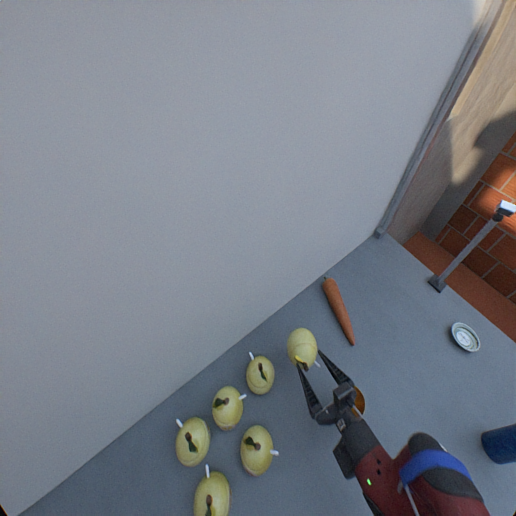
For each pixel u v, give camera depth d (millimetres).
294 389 811
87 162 290
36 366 407
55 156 269
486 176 1861
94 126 275
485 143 1788
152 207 375
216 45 306
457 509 341
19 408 434
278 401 789
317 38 392
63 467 631
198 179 399
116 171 315
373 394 809
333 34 407
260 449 638
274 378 829
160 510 640
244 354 871
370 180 837
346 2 390
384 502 454
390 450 725
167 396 782
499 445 688
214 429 741
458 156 1744
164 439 724
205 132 361
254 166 461
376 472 481
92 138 280
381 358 877
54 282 346
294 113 450
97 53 245
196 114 338
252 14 313
